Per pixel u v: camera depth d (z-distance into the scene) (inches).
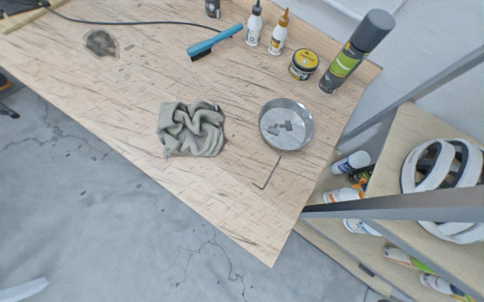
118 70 18.68
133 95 17.95
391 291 47.94
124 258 42.29
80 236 42.62
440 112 21.42
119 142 16.18
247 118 18.85
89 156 48.86
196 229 46.41
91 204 45.09
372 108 25.80
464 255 16.26
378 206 14.39
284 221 15.84
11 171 45.32
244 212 15.63
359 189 34.23
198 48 19.28
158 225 45.52
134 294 40.37
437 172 15.66
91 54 18.85
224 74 20.40
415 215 12.05
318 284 46.02
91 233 43.08
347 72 18.11
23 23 18.79
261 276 44.85
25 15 18.86
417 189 16.12
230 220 15.25
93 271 40.79
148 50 20.08
